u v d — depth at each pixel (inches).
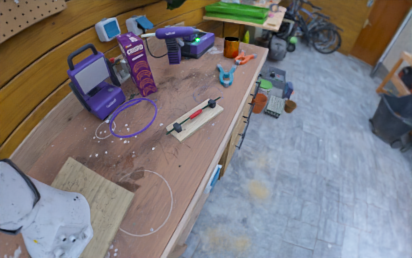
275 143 59.06
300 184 48.95
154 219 12.52
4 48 8.00
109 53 22.25
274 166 53.39
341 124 65.25
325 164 52.91
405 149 54.91
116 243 11.01
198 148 16.80
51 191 8.90
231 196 47.69
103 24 17.02
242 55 28.02
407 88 57.35
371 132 62.40
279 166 53.32
